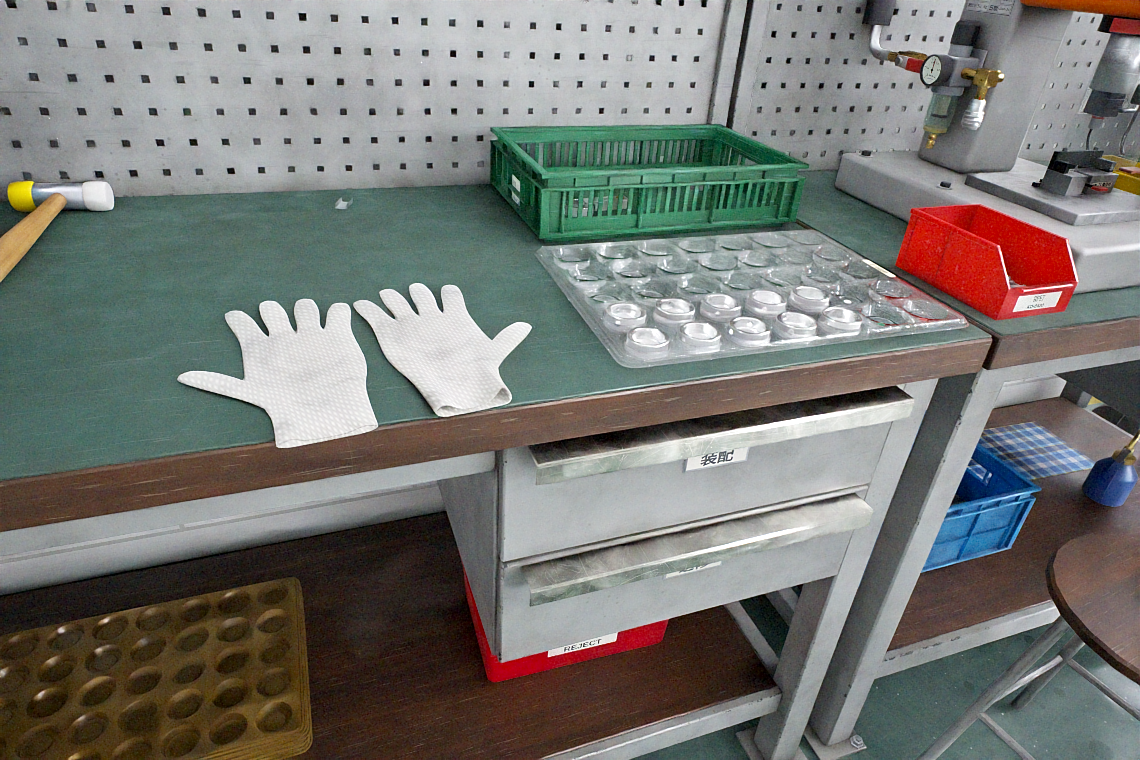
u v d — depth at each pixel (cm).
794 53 118.3
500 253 87.9
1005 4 101.1
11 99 86.3
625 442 65.9
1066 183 98.4
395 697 106.1
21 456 50.4
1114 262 87.8
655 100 114.1
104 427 53.8
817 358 70.5
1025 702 129.1
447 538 134.2
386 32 96.2
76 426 53.6
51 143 92.6
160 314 69.0
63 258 78.1
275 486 55.9
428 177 107.8
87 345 63.4
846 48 121.2
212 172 97.5
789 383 70.1
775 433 71.0
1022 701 129.3
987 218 91.8
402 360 63.8
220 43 90.5
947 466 91.5
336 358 63.4
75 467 49.9
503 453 65.0
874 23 118.0
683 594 85.0
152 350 63.4
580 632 81.8
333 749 98.9
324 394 58.5
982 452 142.8
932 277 88.0
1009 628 127.8
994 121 108.0
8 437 52.1
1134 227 93.8
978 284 82.4
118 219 88.6
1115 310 85.6
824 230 103.5
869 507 84.3
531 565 73.0
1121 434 180.9
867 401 74.9
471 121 105.9
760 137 124.0
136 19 86.5
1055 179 99.7
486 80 103.7
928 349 74.8
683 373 66.3
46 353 61.8
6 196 91.0
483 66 102.6
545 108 108.7
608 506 72.9
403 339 67.3
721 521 80.5
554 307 76.2
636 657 114.8
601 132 110.0
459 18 98.4
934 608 127.9
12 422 53.5
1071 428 181.6
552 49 104.7
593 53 107.0
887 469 87.4
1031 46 103.4
